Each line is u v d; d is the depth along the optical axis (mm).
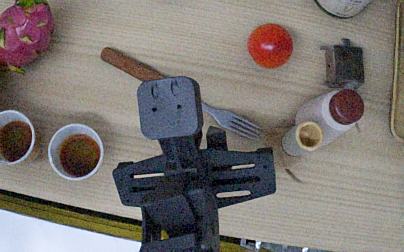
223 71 612
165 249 347
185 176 393
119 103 591
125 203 466
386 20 651
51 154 513
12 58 532
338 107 505
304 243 588
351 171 609
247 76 614
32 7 502
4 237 636
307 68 625
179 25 615
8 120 536
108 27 605
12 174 563
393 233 603
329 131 542
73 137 558
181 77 376
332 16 638
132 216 573
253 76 615
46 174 568
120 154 582
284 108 613
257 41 578
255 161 428
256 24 627
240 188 443
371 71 635
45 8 507
